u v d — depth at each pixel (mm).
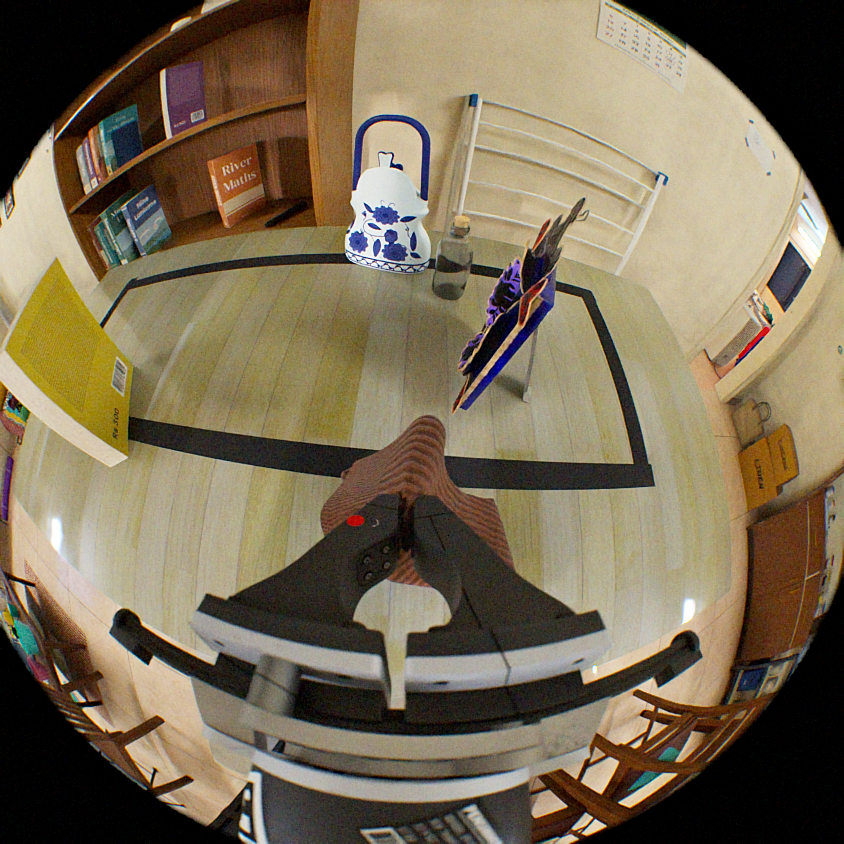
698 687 458
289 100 242
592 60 179
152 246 502
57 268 93
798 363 637
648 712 470
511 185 611
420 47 262
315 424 250
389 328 306
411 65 315
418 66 317
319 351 286
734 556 869
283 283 333
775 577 464
